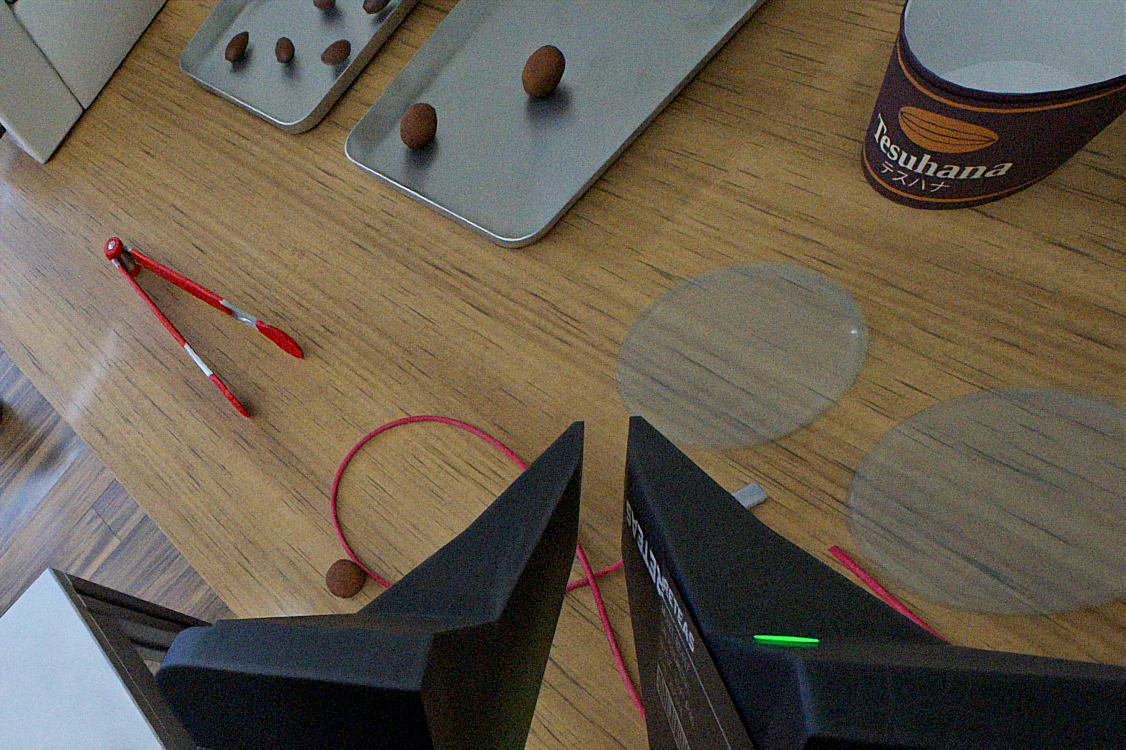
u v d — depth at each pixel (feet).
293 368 1.399
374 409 1.292
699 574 0.220
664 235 1.104
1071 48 0.875
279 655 0.188
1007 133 0.794
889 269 0.952
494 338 1.207
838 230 0.990
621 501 1.058
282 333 1.314
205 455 1.464
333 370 1.352
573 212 1.182
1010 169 0.846
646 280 1.103
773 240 1.028
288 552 1.321
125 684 1.369
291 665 0.184
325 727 0.196
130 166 1.762
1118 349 0.828
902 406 0.916
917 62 0.794
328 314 1.383
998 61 0.929
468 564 0.263
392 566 1.215
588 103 1.201
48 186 1.913
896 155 0.903
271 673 0.184
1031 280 0.878
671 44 1.151
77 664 1.431
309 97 1.510
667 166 1.122
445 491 1.195
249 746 0.229
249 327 1.474
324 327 1.382
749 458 0.988
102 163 1.819
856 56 1.022
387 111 1.372
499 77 1.295
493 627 0.226
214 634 0.204
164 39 1.796
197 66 1.682
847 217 0.988
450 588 0.253
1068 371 0.845
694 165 1.102
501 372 1.189
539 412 1.144
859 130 1.002
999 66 0.927
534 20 1.283
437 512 1.195
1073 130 0.784
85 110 1.899
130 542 5.070
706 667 0.196
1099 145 0.872
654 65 1.158
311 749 0.212
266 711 0.203
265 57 1.597
